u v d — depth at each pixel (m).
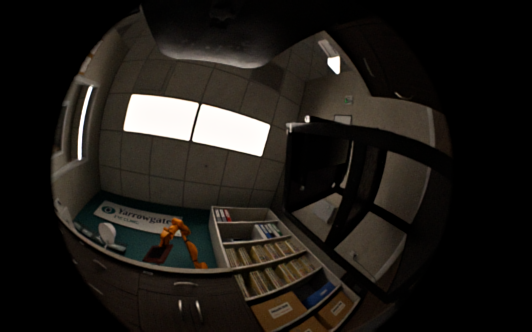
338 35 0.177
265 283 0.734
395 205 0.660
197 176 1.873
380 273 0.499
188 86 1.394
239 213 1.832
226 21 0.133
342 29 0.135
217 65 1.428
